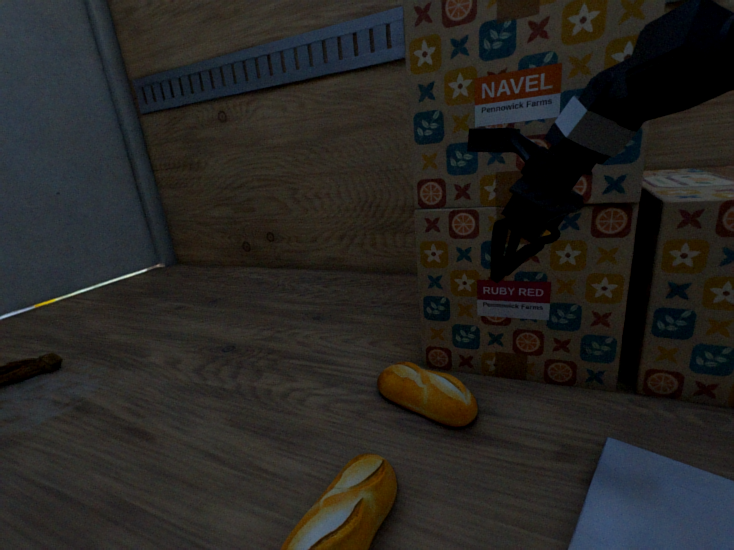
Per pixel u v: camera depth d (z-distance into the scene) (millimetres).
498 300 587
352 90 1099
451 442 502
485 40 485
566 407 545
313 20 1080
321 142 1193
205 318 1013
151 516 437
